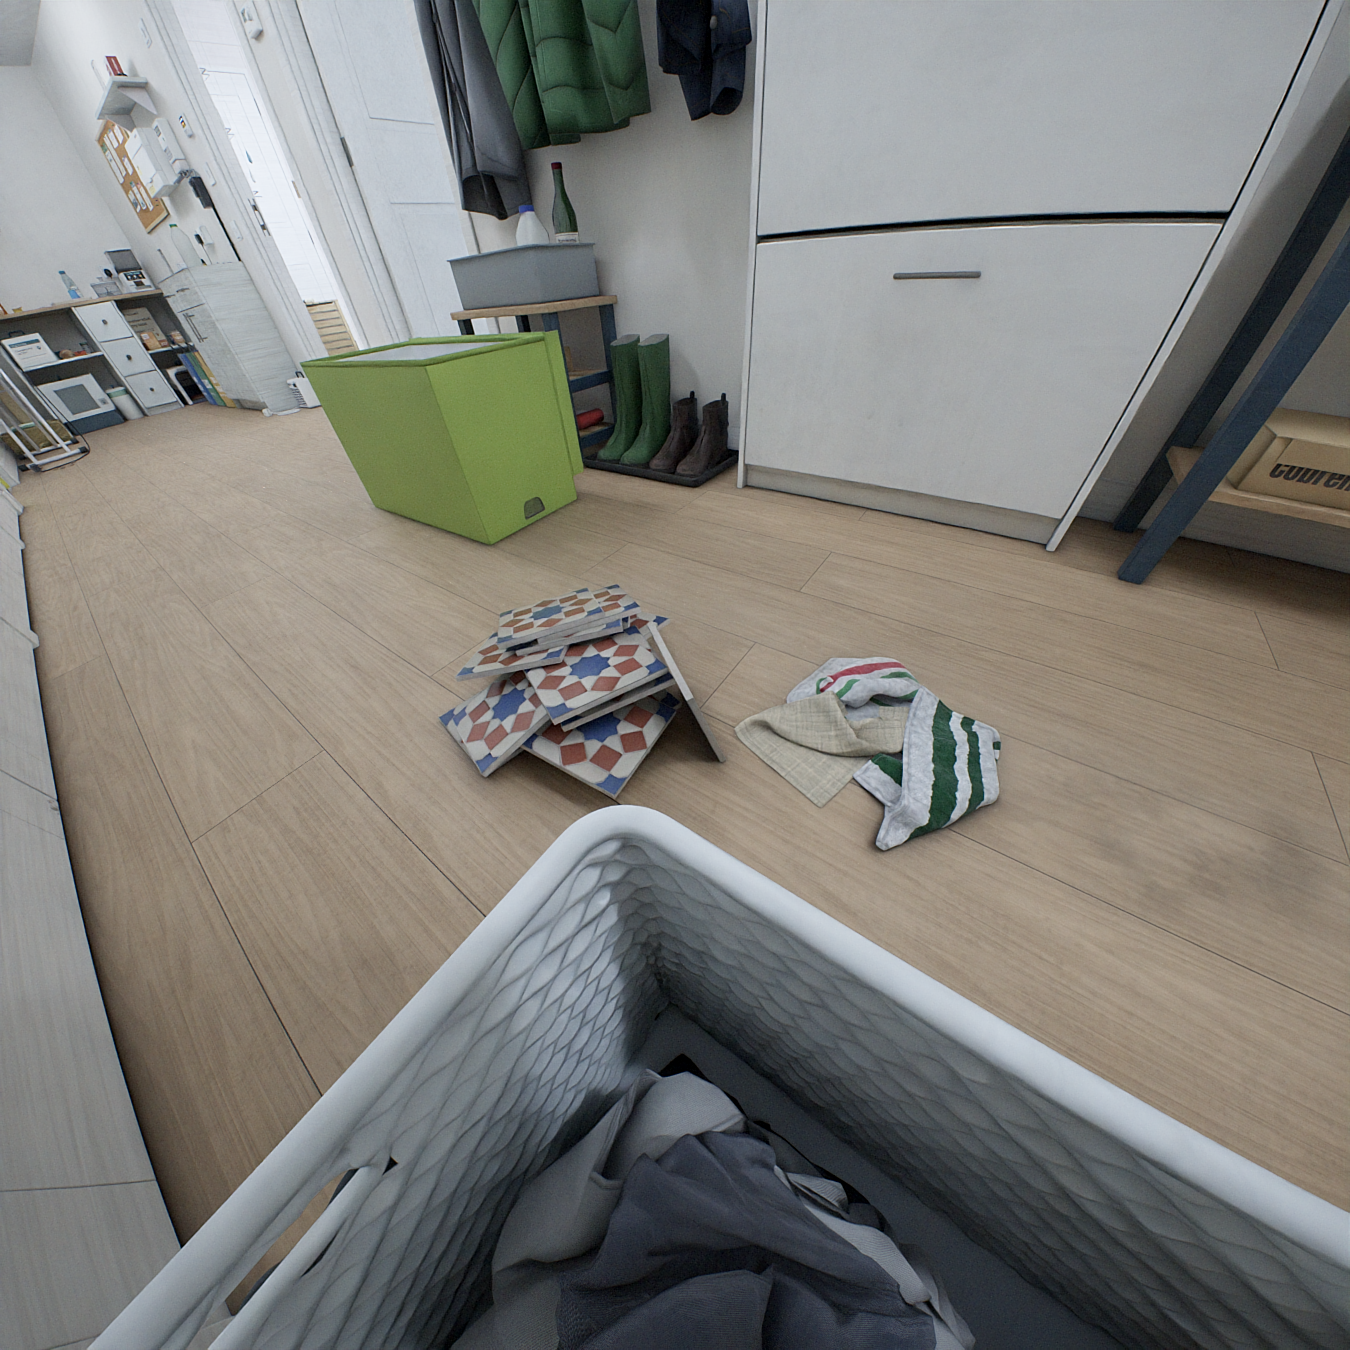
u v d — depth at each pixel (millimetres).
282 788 585
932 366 829
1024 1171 144
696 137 982
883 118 658
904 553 926
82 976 392
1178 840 450
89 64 2133
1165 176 534
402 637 825
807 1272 129
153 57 1811
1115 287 629
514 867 487
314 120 1563
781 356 975
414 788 573
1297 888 401
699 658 724
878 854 470
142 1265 242
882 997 128
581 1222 150
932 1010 119
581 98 953
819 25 627
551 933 172
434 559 1053
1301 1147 272
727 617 800
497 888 471
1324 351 653
